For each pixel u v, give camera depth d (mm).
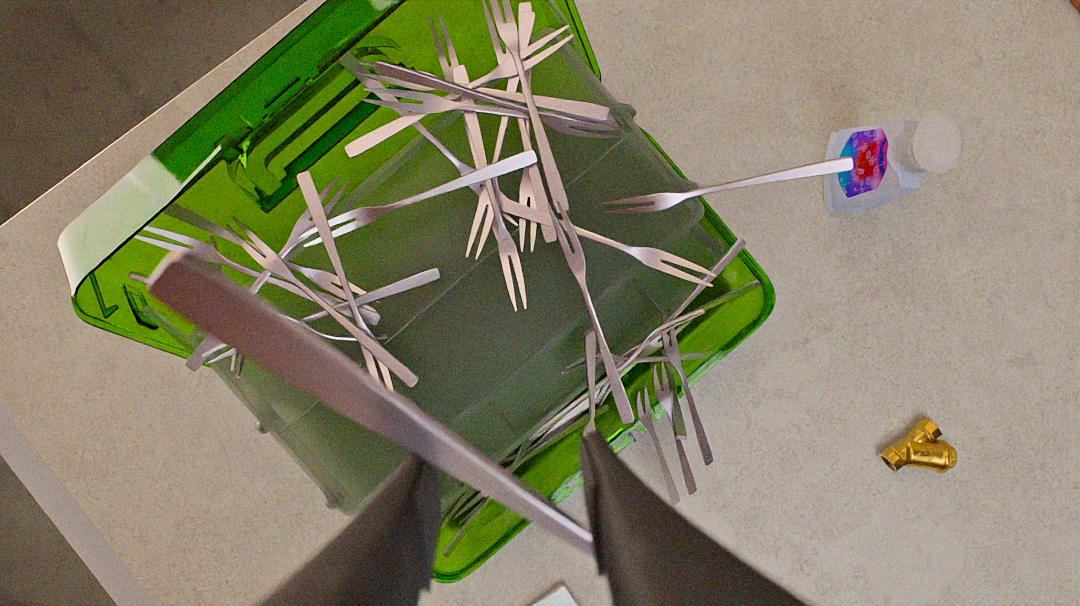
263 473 688
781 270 695
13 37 1496
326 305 479
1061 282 704
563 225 479
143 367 680
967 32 690
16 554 1543
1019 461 711
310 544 692
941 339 703
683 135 686
